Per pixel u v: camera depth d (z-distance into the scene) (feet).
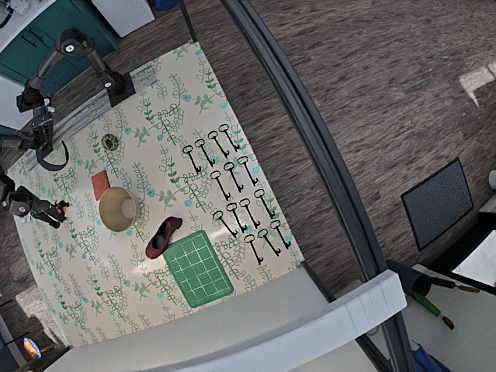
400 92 5.692
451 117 5.675
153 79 3.125
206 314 2.815
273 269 3.075
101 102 3.101
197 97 3.168
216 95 3.169
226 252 3.084
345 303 0.530
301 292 2.323
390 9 5.828
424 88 5.705
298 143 5.619
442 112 5.678
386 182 5.586
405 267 4.634
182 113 3.158
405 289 4.200
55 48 1.687
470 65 5.774
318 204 5.561
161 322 3.036
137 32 5.758
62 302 3.031
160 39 5.741
